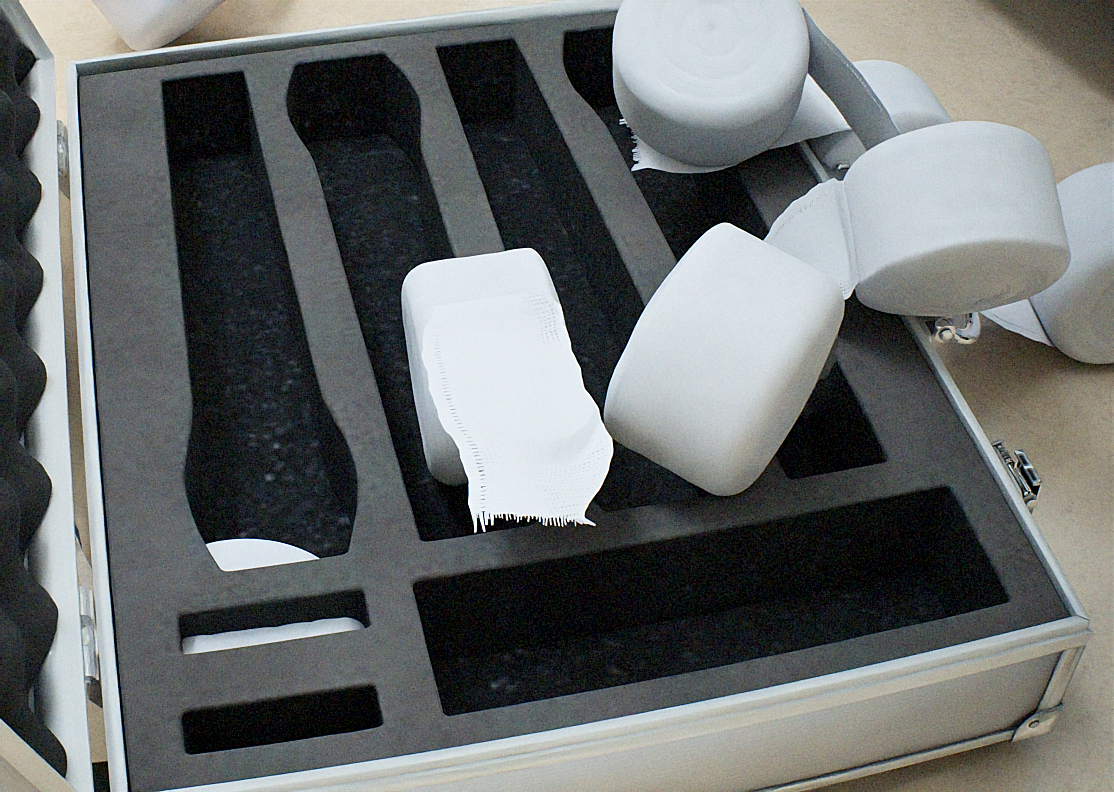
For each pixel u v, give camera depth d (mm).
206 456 597
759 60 607
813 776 484
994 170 513
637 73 614
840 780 487
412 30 738
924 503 517
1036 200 515
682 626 528
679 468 489
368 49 721
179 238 695
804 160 651
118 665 482
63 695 454
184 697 461
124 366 570
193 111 723
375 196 713
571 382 496
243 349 641
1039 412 620
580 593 512
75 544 502
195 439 558
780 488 514
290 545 525
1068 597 470
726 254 483
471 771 444
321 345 575
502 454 478
